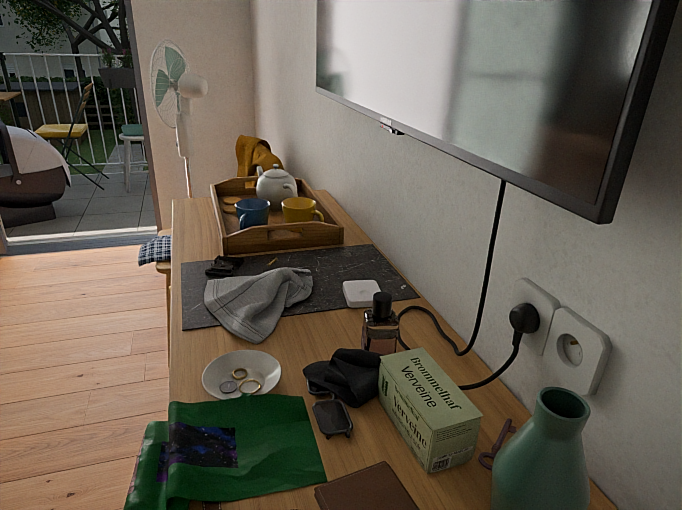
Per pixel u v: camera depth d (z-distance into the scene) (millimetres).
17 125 4019
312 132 1601
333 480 513
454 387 568
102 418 1682
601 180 402
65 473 1472
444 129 637
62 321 2219
